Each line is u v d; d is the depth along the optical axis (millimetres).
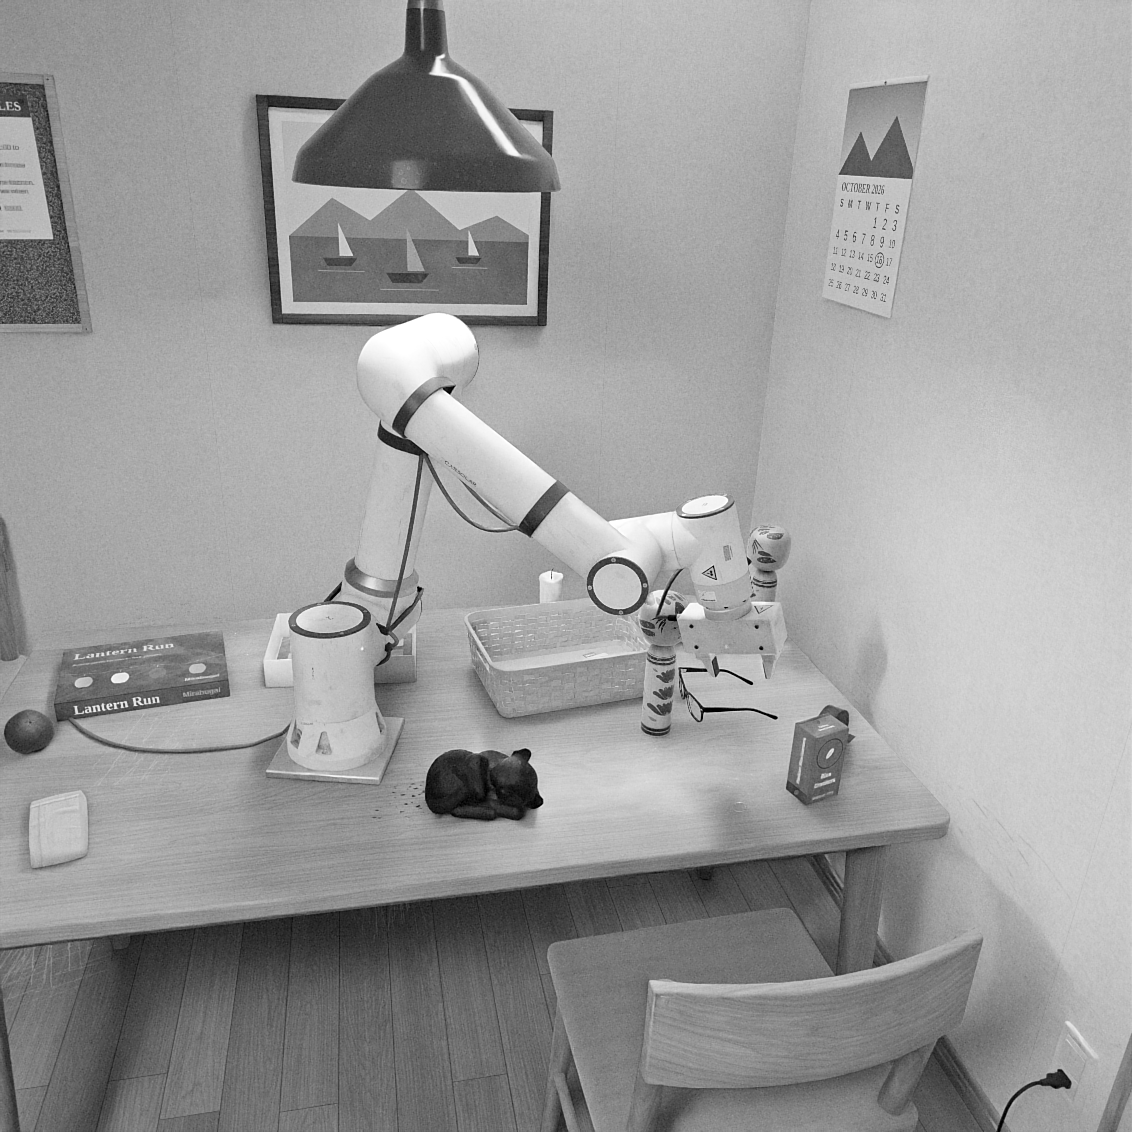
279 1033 1864
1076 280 1415
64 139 1977
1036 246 1494
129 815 1336
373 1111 1720
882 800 1428
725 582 1308
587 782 1443
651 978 1440
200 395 2223
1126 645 1355
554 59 2105
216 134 2029
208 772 1433
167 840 1291
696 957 1481
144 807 1353
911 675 1898
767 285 2398
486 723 1582
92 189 2021
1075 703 1459
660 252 2313
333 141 1161
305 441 2313
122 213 2049
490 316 2264
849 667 2142
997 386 1601
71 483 2239
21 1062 1786
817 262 2196
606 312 2341
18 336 2099
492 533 2502
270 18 1969
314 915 2152
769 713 1641
